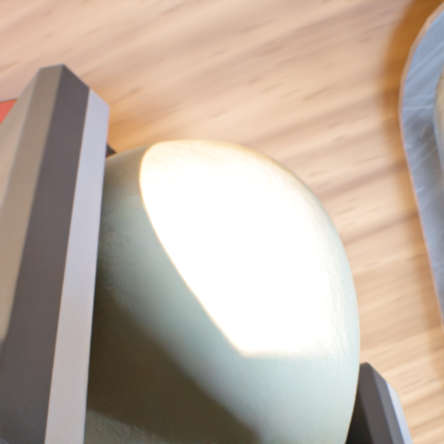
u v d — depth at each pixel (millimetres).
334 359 84
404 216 322
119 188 80
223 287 76
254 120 289
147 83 275
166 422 78
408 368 372
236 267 77
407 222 324
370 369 110
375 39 274
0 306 52
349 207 316
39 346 52
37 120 72
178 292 75
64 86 78
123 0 255
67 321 56
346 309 87
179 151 84
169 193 78
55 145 70
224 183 80
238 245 78
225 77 277
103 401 80
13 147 70
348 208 316
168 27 263
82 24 258
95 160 74
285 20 266
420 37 252
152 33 263
